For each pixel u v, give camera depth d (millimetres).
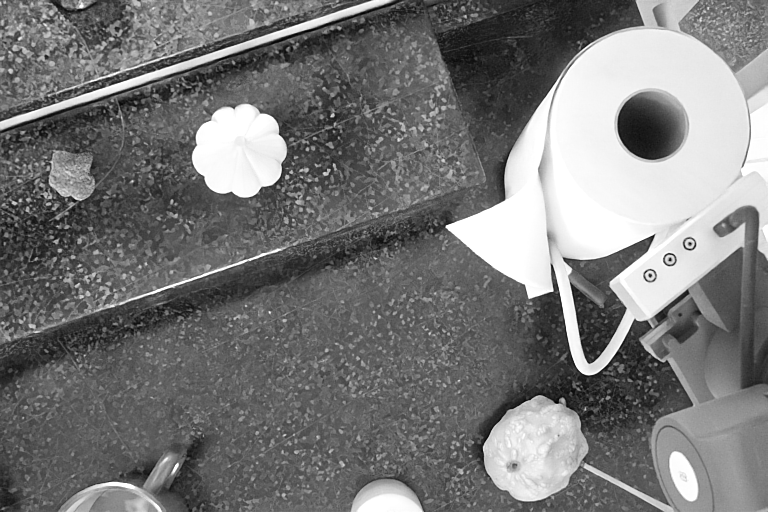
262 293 880
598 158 673
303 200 756
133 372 872
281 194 756
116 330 875
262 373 875
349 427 873
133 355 873
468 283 885
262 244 753
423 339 880
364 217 756
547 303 885
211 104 760
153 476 788
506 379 880
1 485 862
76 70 711
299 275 882
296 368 876
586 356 883
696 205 672
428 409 876
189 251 751
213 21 716
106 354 873
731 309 620
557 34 904
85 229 751
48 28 713
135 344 874
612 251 841
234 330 877
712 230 605
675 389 882
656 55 679
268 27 723
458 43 845
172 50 714
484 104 898
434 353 880
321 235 756
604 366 858
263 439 871
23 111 723
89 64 712
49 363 871
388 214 760
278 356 876
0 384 869
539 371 881
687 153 674
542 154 717
